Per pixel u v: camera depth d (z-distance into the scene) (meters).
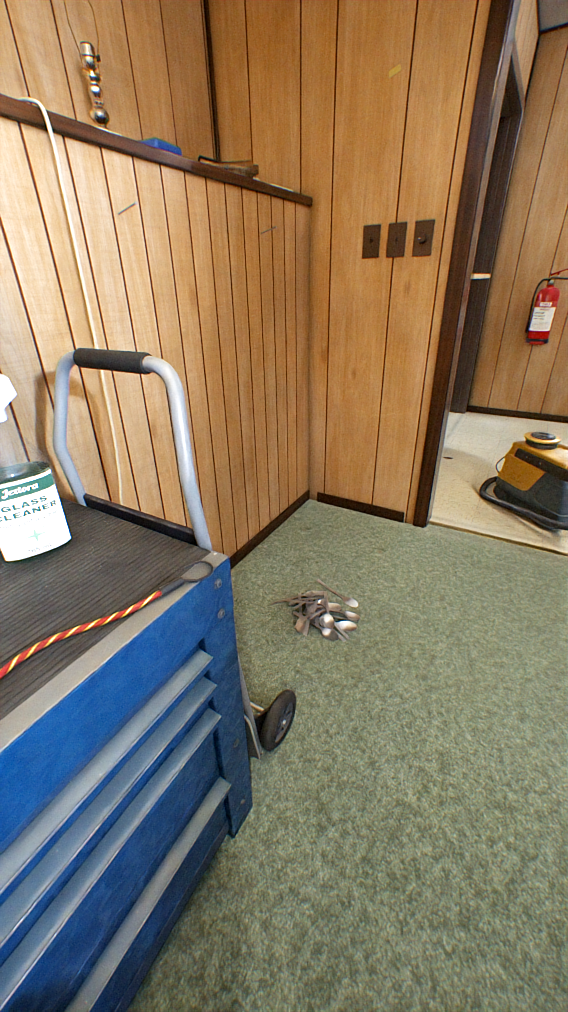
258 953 0.747
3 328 0.820
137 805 0.562
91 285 0.957
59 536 0.631
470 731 1.095
